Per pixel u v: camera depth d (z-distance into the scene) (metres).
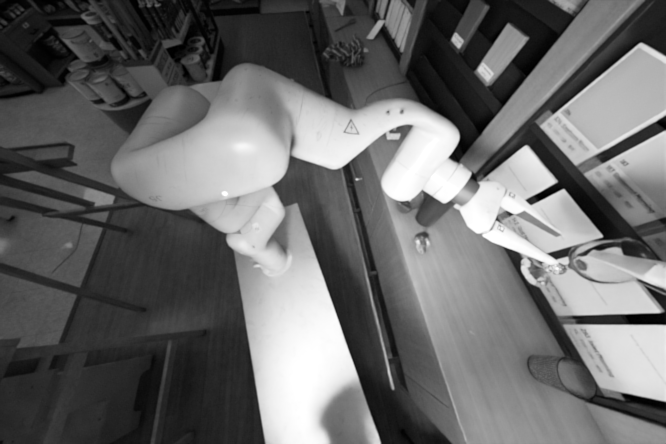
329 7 1.521
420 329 0.674
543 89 0.479
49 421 0.566
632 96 0.384
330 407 0.572
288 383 0.596
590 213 0.503
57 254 1.462
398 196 0.342
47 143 0.735
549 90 0.467
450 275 0.624
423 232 0.689
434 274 0.626
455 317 0.571
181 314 1.288
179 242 1.507
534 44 0.568
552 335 0.552
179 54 2.138
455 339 0.547
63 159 0.751
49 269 1.413
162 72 1.574
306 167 1.838
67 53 2.485
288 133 0.208
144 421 1.058
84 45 1.498
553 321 0.548
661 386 0.400
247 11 3.255
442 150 0.289
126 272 1.406
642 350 0.419
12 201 0.945
